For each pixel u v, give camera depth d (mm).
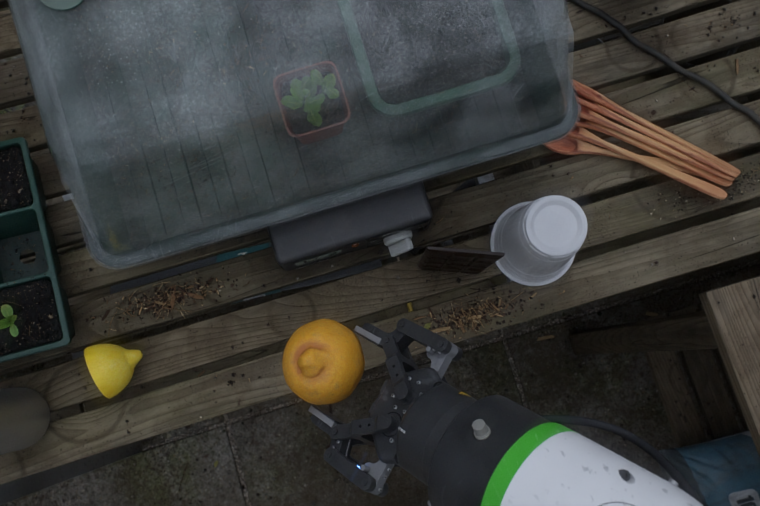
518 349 1689
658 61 941
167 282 908
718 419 1379
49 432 890
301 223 847
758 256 1713
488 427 551
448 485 552
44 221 864
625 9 949
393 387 649
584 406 1673
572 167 926
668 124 1425
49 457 886
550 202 920
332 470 1659
